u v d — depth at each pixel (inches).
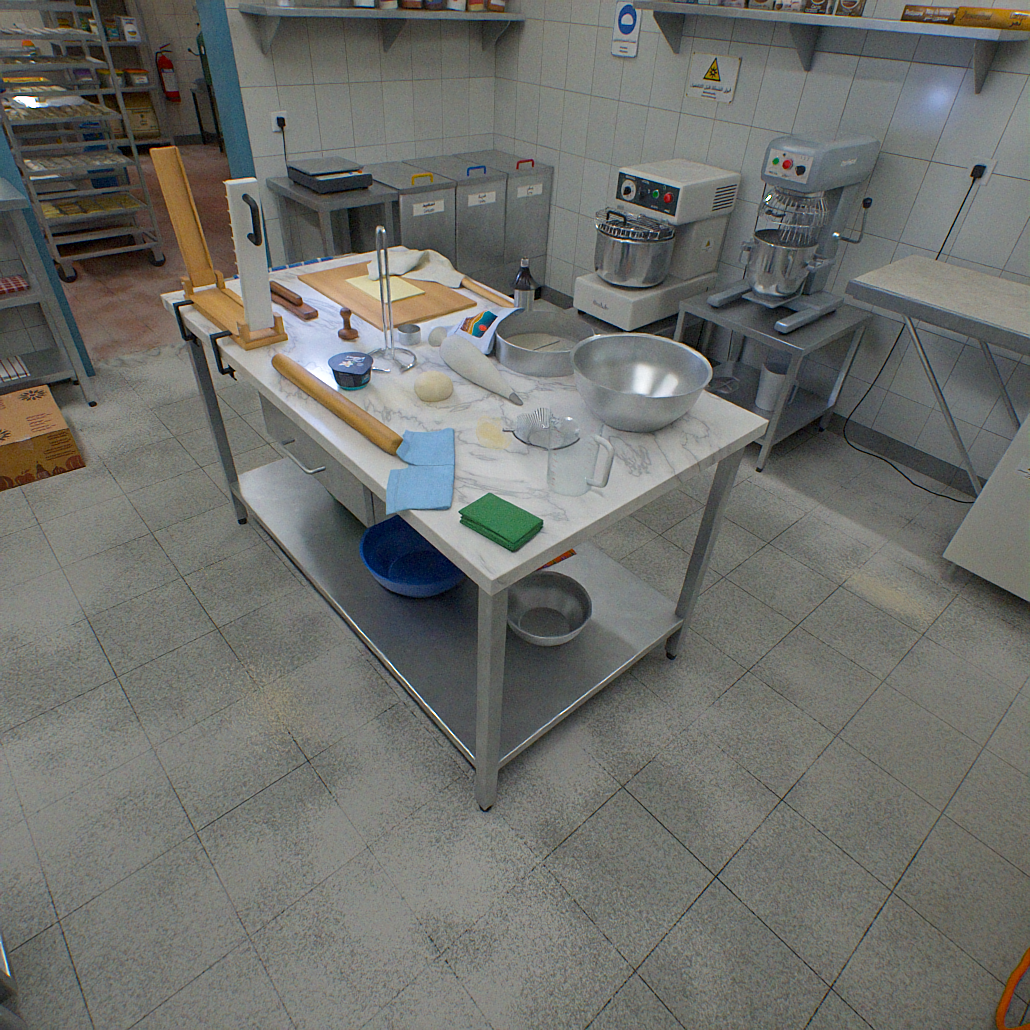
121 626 83.16
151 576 90.11
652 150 134.36
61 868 60.91
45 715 72.99
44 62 148.02
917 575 97.89
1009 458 83.86
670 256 119.92
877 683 82.03
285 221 139.37
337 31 130.39
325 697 76.55
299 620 85.34
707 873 63.38
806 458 121.21
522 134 158.42
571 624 76.13
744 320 109.38
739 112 118.57
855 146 96.08
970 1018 55.34
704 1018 54.43
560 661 72.41
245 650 81.21
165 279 173.15
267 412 66.42
